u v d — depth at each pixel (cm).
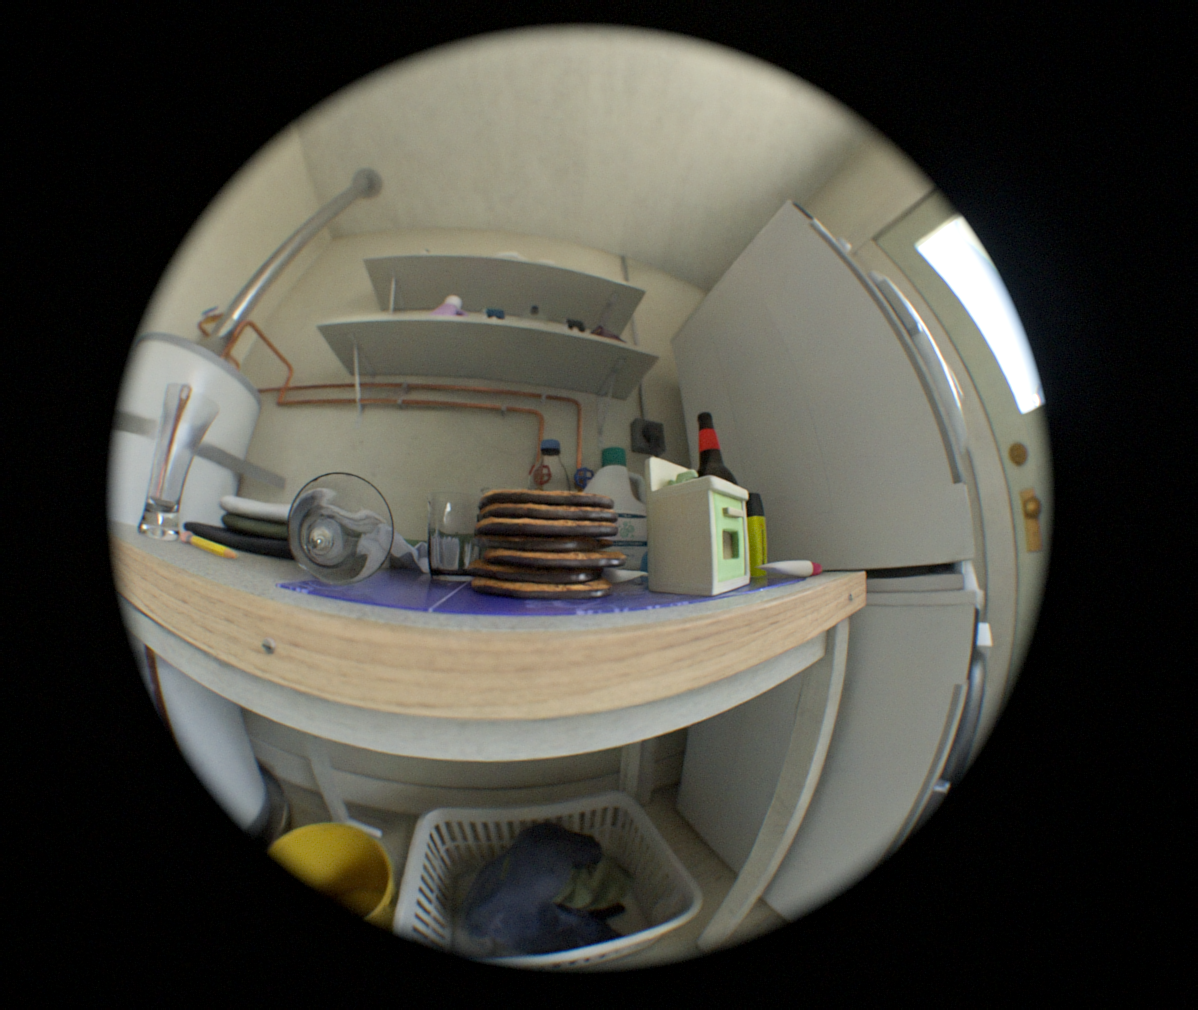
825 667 18.2
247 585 7.7
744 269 48.4
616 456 61.4
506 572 19.1
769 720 36.2
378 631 8.3
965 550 11.9
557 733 11.6
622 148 54.6
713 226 86.6
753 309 48.6
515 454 76.2
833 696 16.7
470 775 50.8
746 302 50.3
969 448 25.9
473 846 29.4
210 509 25.7
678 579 20.5
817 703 17.4
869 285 20.9
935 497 16.8
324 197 45.3
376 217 69.6
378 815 33.6
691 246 101.4
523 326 57.7
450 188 67.3
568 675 10.0
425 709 8.0
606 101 33.6
